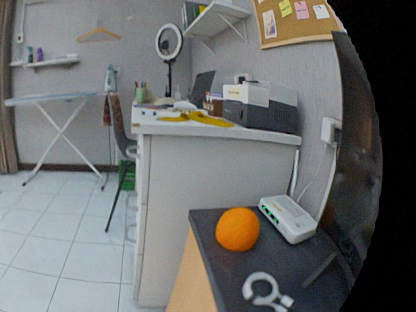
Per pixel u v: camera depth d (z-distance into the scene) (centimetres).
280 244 32.0
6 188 186.2
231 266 30.1
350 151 15.9
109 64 172.6
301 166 48.1
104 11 169.7
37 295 78.5
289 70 48.0
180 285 51.4
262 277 24.8
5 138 202.1
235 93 53.0
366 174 10.4
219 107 69.4
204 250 35.9
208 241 37.9
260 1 47.4
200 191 54.5
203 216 46.8
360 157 12.6
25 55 190.2
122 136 144.5
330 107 30.2
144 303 73.1
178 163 52.5
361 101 9.7
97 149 219.0
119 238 123.4
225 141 49.3
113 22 173.7
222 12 69.9
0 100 191.0
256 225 32.9
